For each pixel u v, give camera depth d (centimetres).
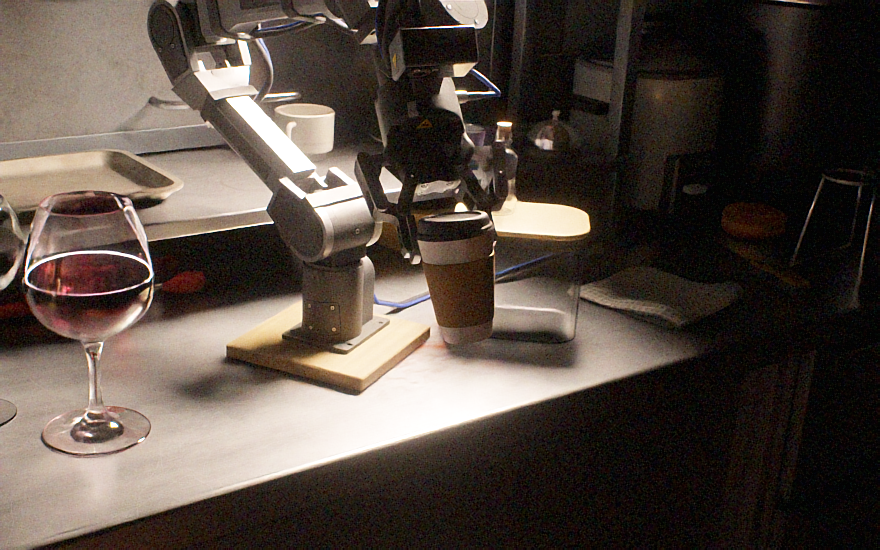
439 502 115.4
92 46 140.8
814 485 152.9
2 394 110.0
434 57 96.1
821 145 179.1
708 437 143.1
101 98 143.5
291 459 101.3
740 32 177.1
